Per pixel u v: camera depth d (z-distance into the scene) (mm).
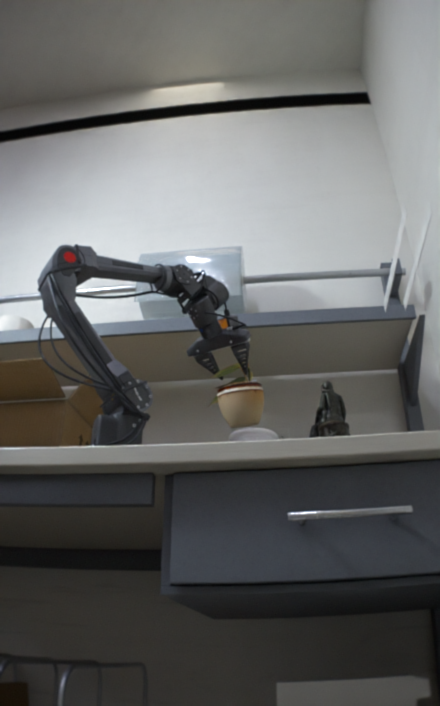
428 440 764
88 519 1099
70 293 971
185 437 1588
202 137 2251
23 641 1337
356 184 2024
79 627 1347
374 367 1598
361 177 2041
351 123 2211
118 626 1342
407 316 1345
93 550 1401
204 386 1664
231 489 790
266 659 1270
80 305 1867
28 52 2303
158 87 2487
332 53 2351
